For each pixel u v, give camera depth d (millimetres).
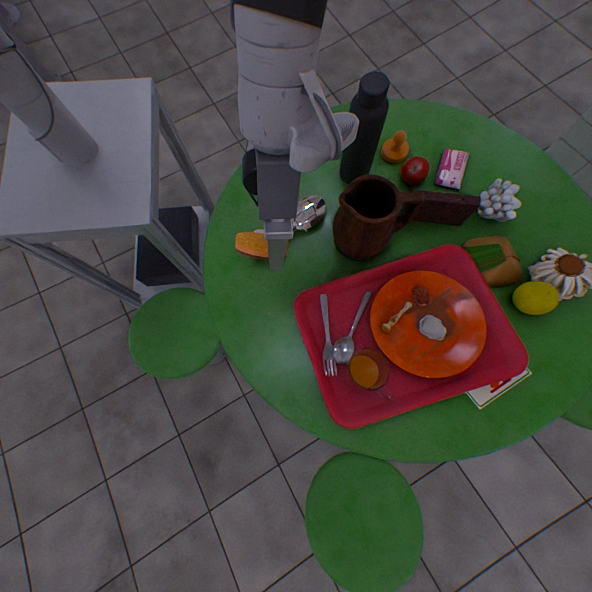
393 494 887
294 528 1257
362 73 1925
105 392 1440
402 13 2039
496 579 1195
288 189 361
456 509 1255
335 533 867
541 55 1885
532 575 1197
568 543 1220
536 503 1254
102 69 2013
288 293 753
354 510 882
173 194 1737
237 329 733
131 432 1385
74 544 1282
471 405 664
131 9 2147
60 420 1415
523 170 822
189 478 1323
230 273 775
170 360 1021
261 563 1231
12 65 673
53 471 1359
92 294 1583
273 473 1313
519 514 1246
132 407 1415
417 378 678
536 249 758
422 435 651
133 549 1265
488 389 672
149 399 1422
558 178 810
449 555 1217
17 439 1402
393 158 833
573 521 1237
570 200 791
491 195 751
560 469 1283
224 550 1248
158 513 1294
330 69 1946
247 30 262
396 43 1976
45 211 834
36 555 1280
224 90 1936
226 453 1343
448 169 810
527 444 1310
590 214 778
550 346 693
